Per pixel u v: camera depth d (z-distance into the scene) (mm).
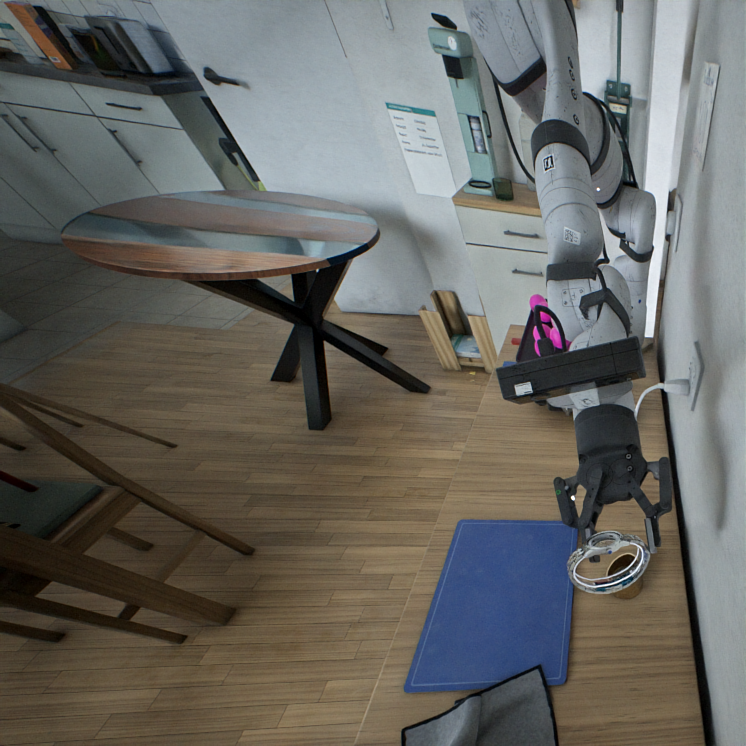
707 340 524
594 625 523
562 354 267
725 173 448
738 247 398
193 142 2091
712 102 504
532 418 777
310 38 1542
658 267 1905
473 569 544
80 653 1110
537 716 444
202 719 1053
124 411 1692
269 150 1783
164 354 1960
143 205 1383
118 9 1995
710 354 507
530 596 530
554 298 394
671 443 831
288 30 1517
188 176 2203
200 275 1157
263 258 1258
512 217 1545
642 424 814
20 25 1868
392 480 1656
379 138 1580
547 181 374
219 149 2228
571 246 393
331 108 1707
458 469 665
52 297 2127
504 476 669
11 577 822
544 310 291
